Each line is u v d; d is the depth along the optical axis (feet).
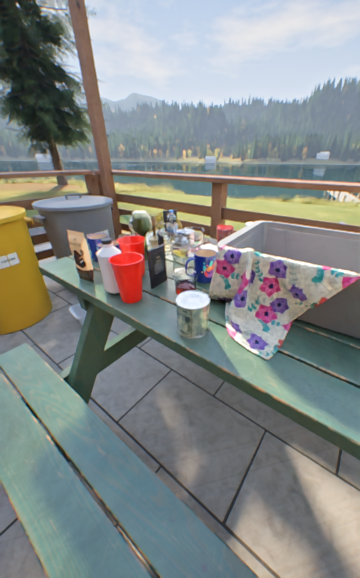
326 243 2.637
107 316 2.936
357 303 1.654
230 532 2.598
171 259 3.232
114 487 1.801
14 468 1.904
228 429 3.583
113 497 1.748
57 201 5.968
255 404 3.953
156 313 2.106
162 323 1.979
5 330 5.393
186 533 1.583
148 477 1.859
